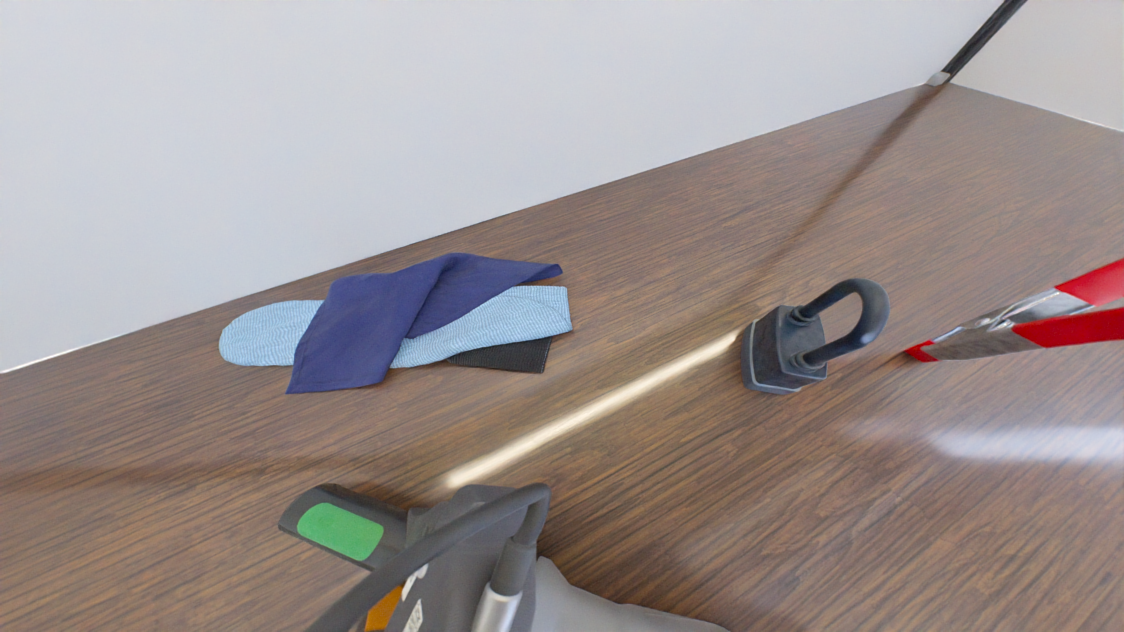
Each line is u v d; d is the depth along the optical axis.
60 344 0.270
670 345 0.275
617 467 0.221
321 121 0.224
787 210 0.374
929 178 0.407
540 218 0.372
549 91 0.279
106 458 0.228
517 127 0.293
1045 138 0.458
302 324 0.287
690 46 0.303
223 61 0.181
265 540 0.200
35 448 0.233
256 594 0.185
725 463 0.222
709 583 0.186
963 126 0.480
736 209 0.377
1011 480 0.214
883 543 0.195
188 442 0.234
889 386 0.252
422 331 0.275
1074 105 0.485
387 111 0.237
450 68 0.232
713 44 0.313
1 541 0.201
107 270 0.241
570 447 0.229
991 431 0.231
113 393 0.256
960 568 0.188
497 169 0.320
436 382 0.258
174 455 0.229
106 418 0.245
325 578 0.189
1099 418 0.236
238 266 0.283
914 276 0.315
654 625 0.153
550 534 0.200
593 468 0.221
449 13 0.207
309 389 0.252
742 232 0.354
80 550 0.198
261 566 0.193
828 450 0.226
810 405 0.244
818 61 0.399
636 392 0.251
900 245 0.340
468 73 0.240
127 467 0.225
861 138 0.464
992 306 0.294
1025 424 0.234
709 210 0.376
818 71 0.415
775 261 0.329
